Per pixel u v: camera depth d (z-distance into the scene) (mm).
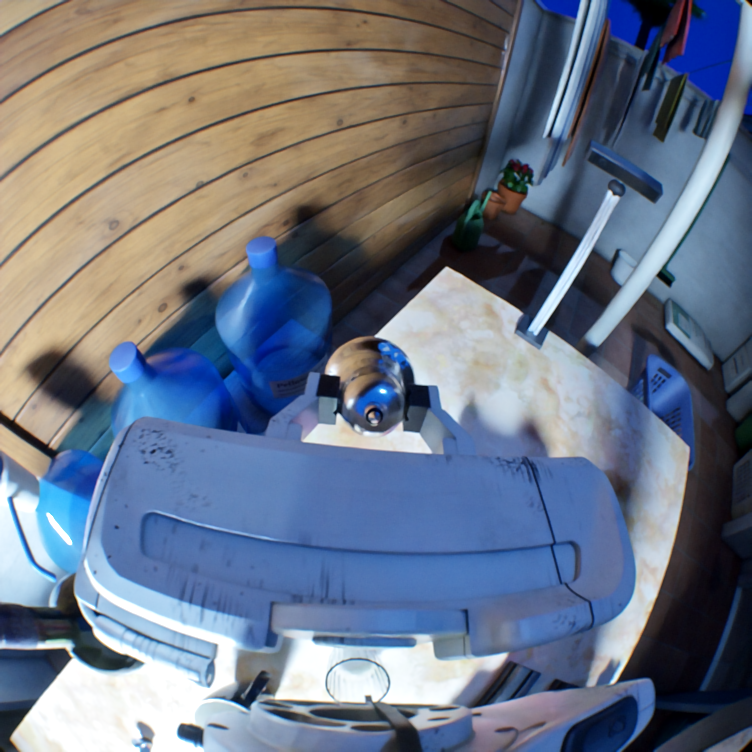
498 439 493
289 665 296
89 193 342
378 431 135
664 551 382
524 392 542
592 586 74
